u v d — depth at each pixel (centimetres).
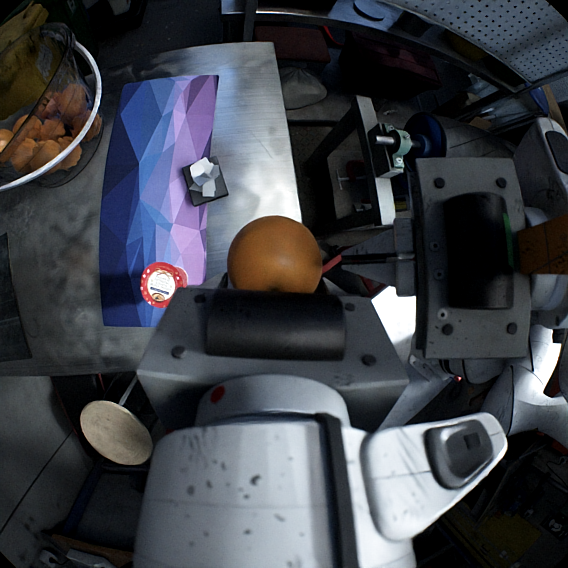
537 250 8.1
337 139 93.6
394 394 9.8
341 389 9.3
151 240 45.4
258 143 47.5
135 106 40.6
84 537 59.4
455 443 6.1
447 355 11.6
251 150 47.4
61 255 41.5
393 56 95.7
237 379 8.6
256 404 7.5
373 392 9.6
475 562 136.5
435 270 12.0
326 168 141.1
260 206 49.1
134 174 43.0
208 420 7.7
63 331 43.1
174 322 11.4
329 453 5.1
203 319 11.9
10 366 39.5
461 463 5.4
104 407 72.6
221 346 9.9
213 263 48.6
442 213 11.8
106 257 43.7
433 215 12.0
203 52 41.7
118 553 54.0
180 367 9.2
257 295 11.0
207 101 43.8
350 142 142.0
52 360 42.9
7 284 37.4
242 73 44.5
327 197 143.1
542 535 72.2
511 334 9.9
